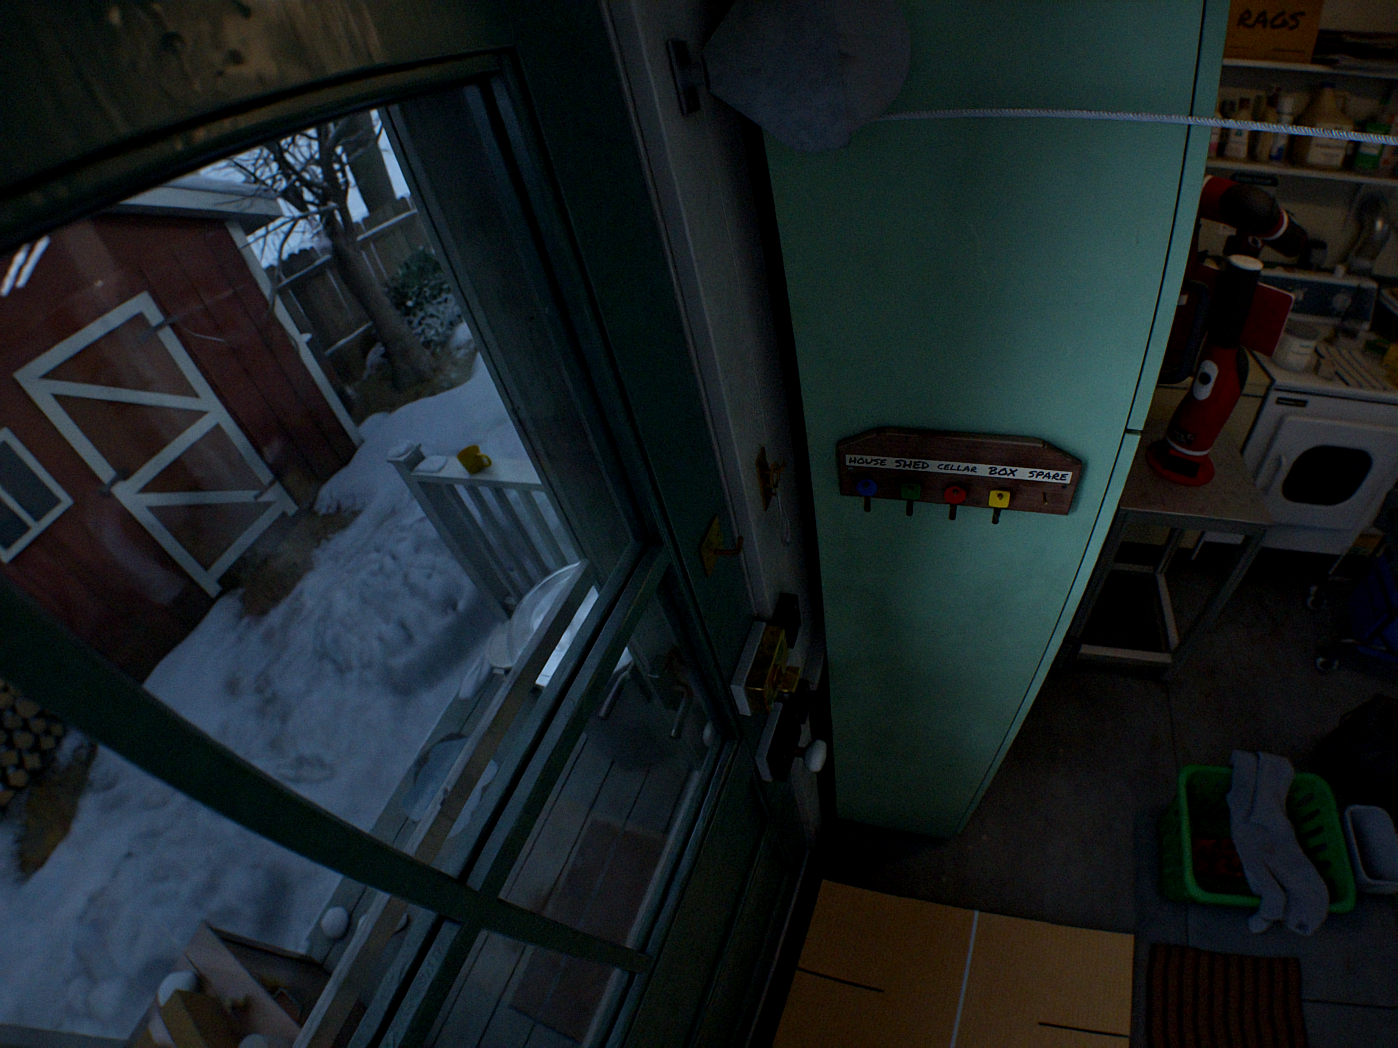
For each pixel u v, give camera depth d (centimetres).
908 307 51.4
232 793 16.7
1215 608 135.5
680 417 49.4
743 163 51.5
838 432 65.0
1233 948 101.5
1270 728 139.5
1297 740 133.2
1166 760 145.7
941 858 146.4
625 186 37.0
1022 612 74.3
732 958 89.8
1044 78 33.0
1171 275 39.0
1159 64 28.7
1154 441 140.2
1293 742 133.3
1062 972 107.1
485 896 30.3
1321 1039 78.1
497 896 31.4
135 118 11.0
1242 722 144.7
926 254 47.0
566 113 29.9
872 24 30.8
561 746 37.6
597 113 32.6
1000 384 53.1
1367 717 107.4
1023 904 130.0
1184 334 118.0
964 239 44.7
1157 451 135.3
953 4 31.7
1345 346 138.7
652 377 44.1
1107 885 126.0
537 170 29.3
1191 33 26.3
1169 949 107.3
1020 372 51.4
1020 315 47.5
